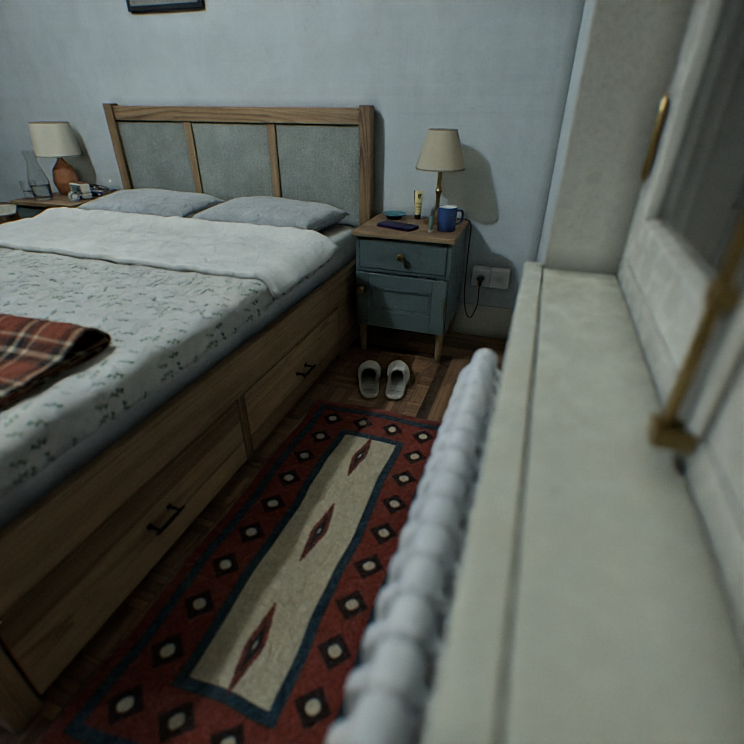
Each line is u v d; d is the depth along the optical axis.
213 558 1.217
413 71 1.960
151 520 1.140
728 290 0.351
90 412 0.913
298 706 0.923
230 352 1.418
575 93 0.944
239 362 1.384
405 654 0.398
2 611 0.811
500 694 0.271
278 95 2.190
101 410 0.936
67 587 0.937
